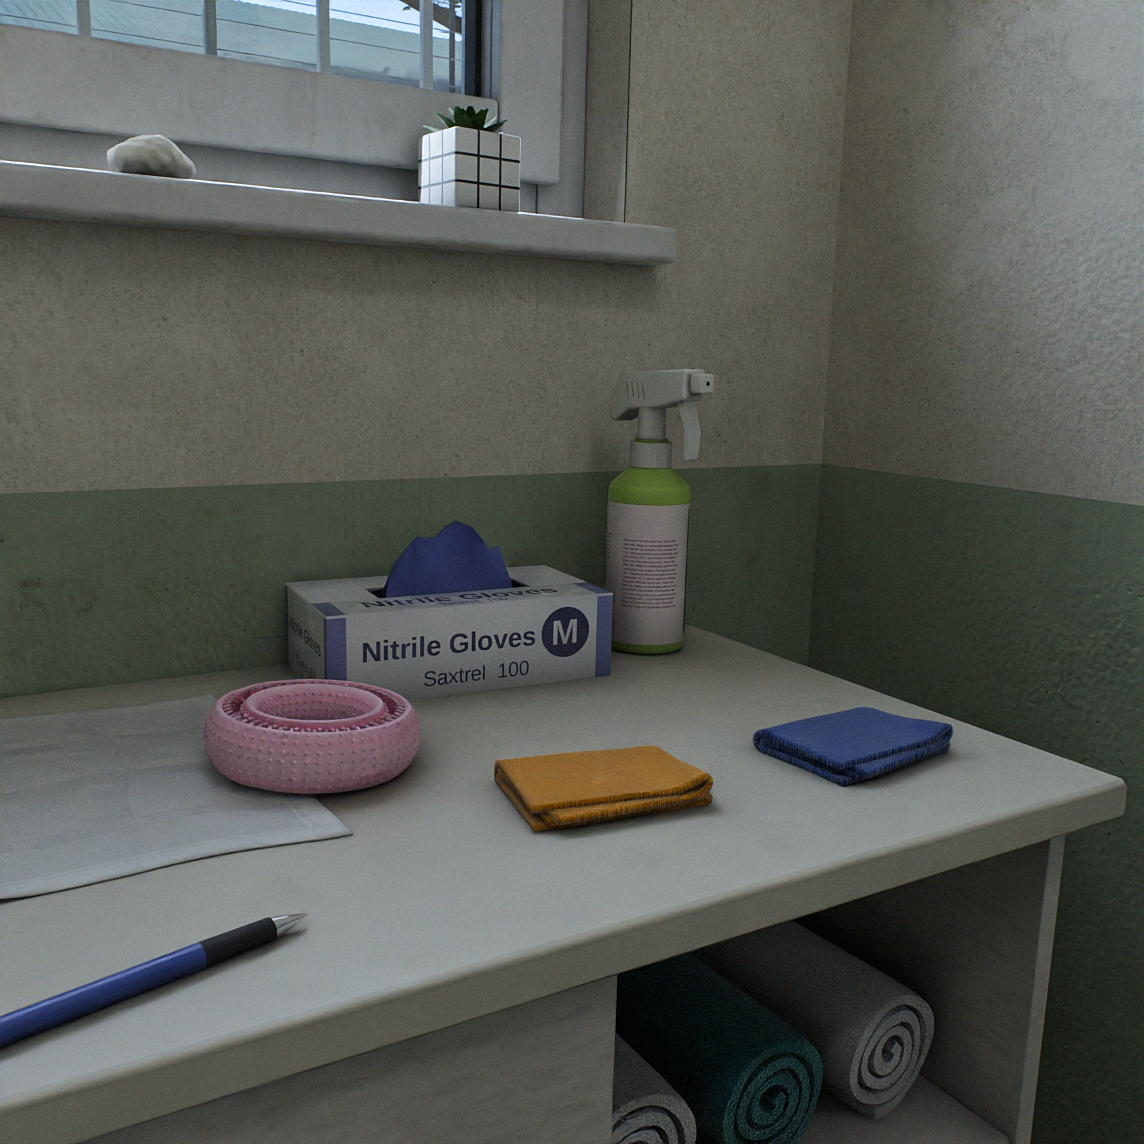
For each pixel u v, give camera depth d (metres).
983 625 0.965
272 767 0.586
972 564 0.970
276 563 0.849
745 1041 0.686
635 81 0.937
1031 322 0.903
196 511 0.812
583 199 1.004
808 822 0.586
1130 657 0.850
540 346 0.934
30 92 0.749
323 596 0.800
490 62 0.934
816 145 1.048
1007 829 0.604
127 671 0.806
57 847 0.534
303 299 0.825
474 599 0.803
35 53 0.747
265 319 0.813
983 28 0.921
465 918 0.478
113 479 0.779
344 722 0.612
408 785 0.623
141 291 0.767
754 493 1.082
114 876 0.505
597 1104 0.507
